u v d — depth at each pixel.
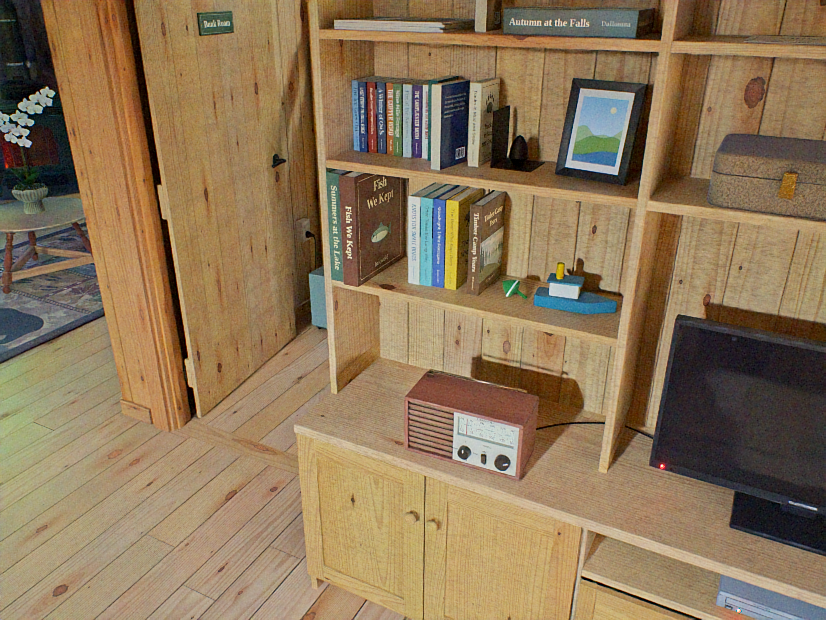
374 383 2.055
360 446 1.776
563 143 1.550
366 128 1.760
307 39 3.467
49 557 2.253
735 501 1.563
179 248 2.657
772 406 1.424
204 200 2.757
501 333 1.960
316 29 1.586
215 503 2.491
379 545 1.904
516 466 1.622
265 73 3.025
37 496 2.522
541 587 1.685
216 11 2.651
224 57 2.739
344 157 1.735
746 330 1.399
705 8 1.433
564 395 1.942
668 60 1.275
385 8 1.755
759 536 1.477
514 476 1.641
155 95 2.410
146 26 2.321
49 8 2.309
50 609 2.065
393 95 1.691
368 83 1.714
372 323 2.110
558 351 1.898
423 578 1.863
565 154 1.551
